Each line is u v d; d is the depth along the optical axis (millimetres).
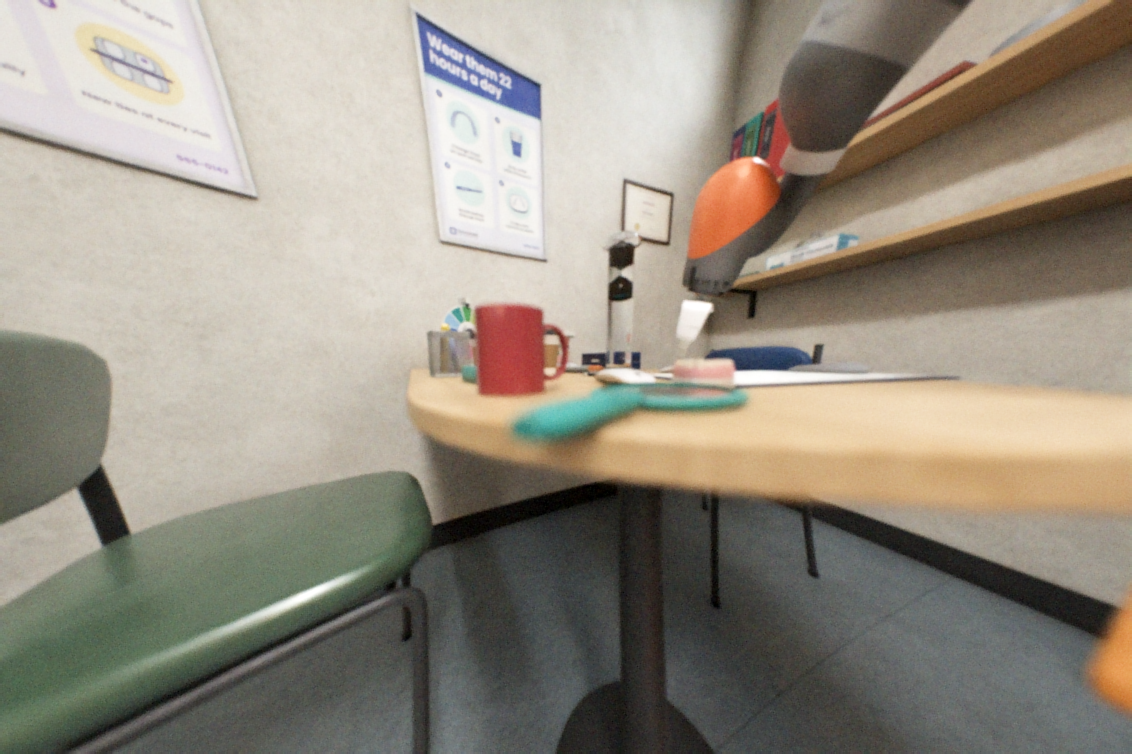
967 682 848
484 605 953
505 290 1249
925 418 194
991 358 1086
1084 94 1008
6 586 849
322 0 968
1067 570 1044
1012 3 1103
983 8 1139
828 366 543
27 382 466
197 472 927
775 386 373
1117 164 970
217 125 890
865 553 1256
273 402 969
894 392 310
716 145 1708
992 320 1083
